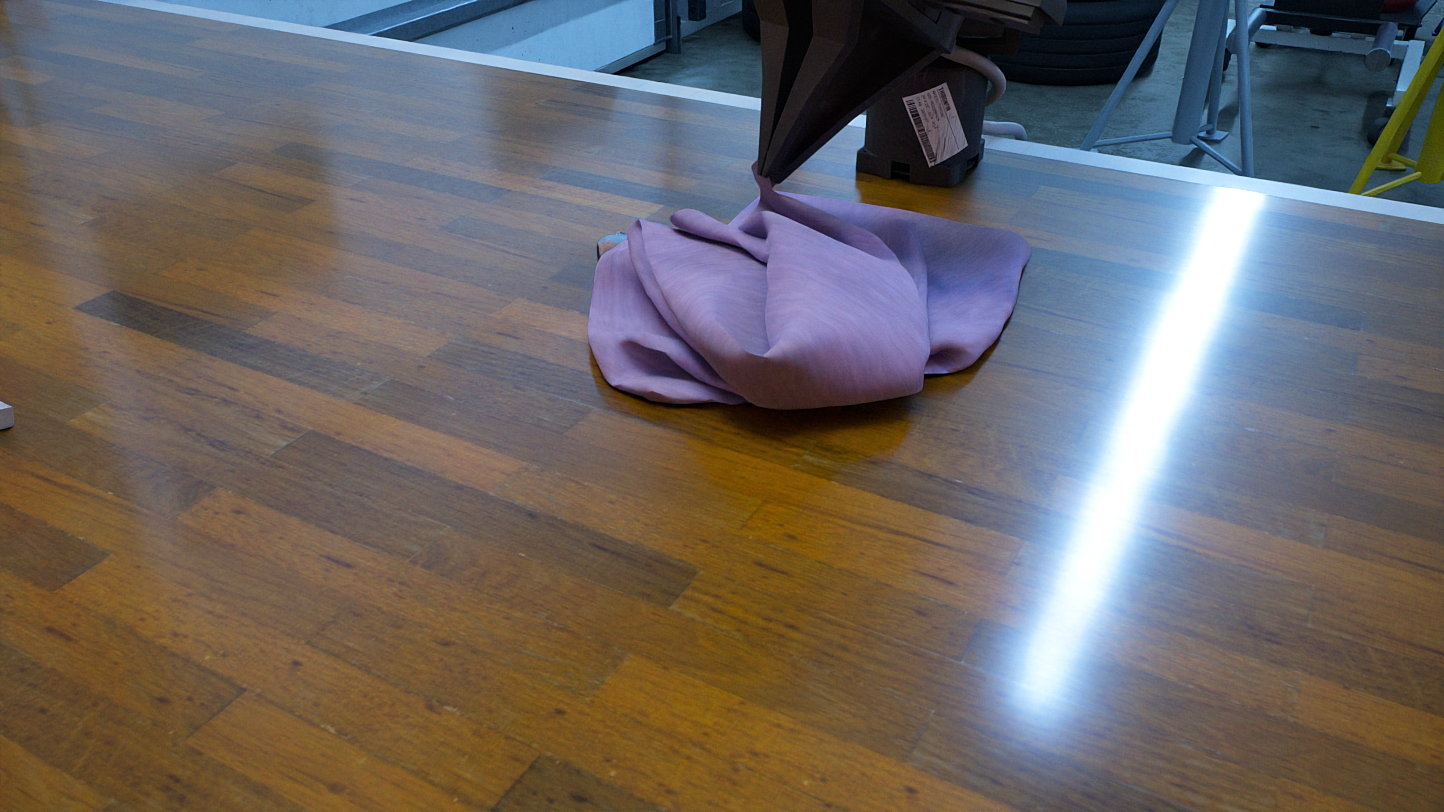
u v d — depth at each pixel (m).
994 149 0.644
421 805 0.265
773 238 0.425
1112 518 0.356
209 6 2.229
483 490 0.369
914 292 0.419
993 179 0.604
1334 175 2.827
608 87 0.746
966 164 0.610
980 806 0.264
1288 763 0.275
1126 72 2.819
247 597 0.326
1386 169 2.855
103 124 0.683
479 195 0.586
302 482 0.373
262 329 0.463
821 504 0.363
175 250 0.529
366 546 0.345
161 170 0.617
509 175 0.610
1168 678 0.299
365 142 0.655
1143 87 3.458
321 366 0.437
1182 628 0.314
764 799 0.266
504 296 0.488
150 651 0.307
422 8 2.734
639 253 0.460
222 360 0.441
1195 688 0.296
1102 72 3.435
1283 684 0.297
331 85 0.750
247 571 0.335
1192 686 0.296
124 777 0.272
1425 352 0.446
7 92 0.738
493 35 2.991
